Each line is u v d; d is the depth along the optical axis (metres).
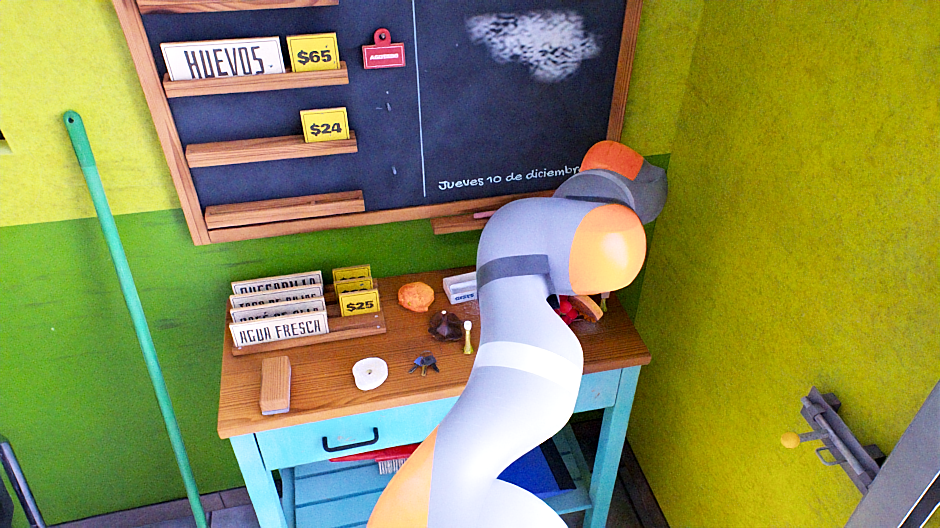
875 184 1.022
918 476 0.936
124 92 1.250
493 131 1.438
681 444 1.782
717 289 1.495
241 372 1.408
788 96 1.182
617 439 1.649
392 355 1.447
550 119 1.452
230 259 1.520
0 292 1.446
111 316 1.544
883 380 1.063
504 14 1.289
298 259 1.560
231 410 1.333
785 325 1.279
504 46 1.328
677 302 1.686
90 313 1.526
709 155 1.451
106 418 1.731
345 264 1.599
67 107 1.245
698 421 1.671
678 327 1.700
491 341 0.863
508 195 1.545
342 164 1.407
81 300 1.501
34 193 1.331
